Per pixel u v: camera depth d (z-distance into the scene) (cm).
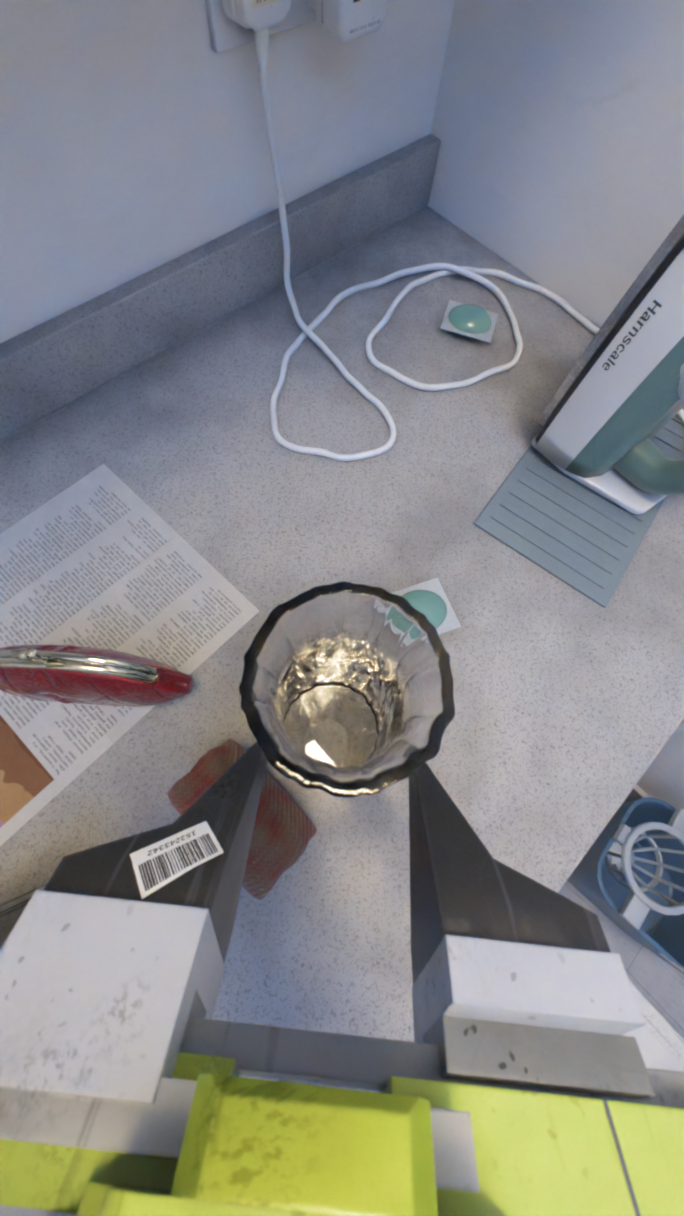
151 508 37.3
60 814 29.1
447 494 39.9
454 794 31.2
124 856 9.8
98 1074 6.8
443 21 41.4
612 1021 7.9
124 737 31.0
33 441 38.8
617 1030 8.3
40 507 36.6
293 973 27.1
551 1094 7.8
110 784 29.9
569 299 49.9
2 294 32.8
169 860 9.8
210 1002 10.0
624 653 35.8
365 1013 26.6
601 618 36.7
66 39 26.3
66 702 27.1
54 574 34.7
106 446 39.1
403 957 27.7
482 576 37.3
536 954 8.6
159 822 29.4
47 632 33.1
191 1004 8.3
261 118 36.5
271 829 24.9
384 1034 26.4
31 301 34.4
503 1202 6.8
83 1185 6.6
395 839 30.0
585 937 9.2
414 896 11.9
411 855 12.8
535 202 46.2
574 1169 7.1
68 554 35.4
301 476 39.5
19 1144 6.9
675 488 36.4
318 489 39.1
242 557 36.4
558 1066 8.0
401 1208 5.3
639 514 40.0
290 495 38.7
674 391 31.2
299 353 44.5
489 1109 7.6
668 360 29.7
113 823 29.2
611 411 34.0
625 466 38.7
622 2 33.8
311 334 43.9
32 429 39.2
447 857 10.6
